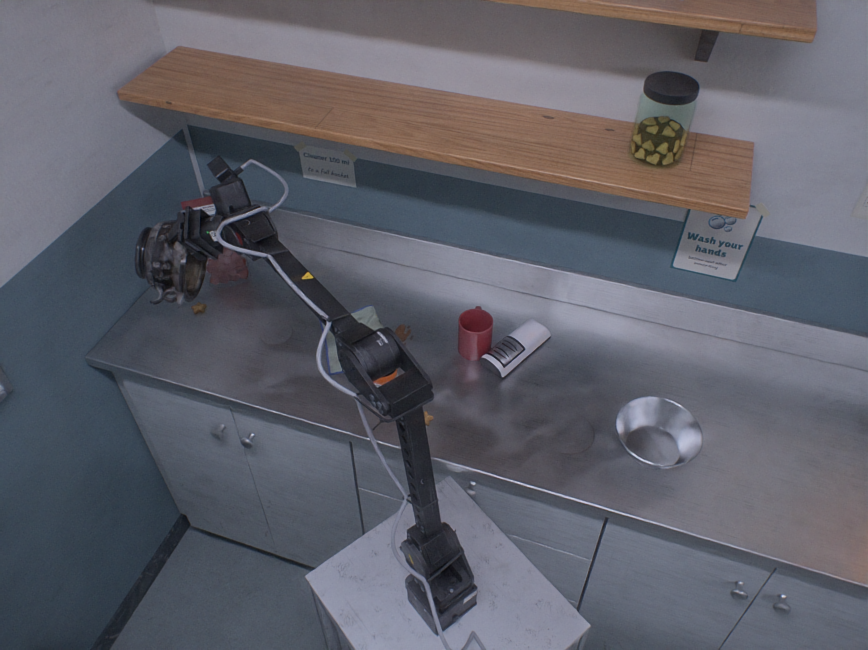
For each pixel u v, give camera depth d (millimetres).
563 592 1791
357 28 1565
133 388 1815
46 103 1473
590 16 1386
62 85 1501
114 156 1690
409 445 1092
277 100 1562
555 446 1558
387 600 1364
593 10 1142
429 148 1428
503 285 1903
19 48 1385
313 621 2197
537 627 1329
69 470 1797
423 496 1168
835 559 1378
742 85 1380
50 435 1705
